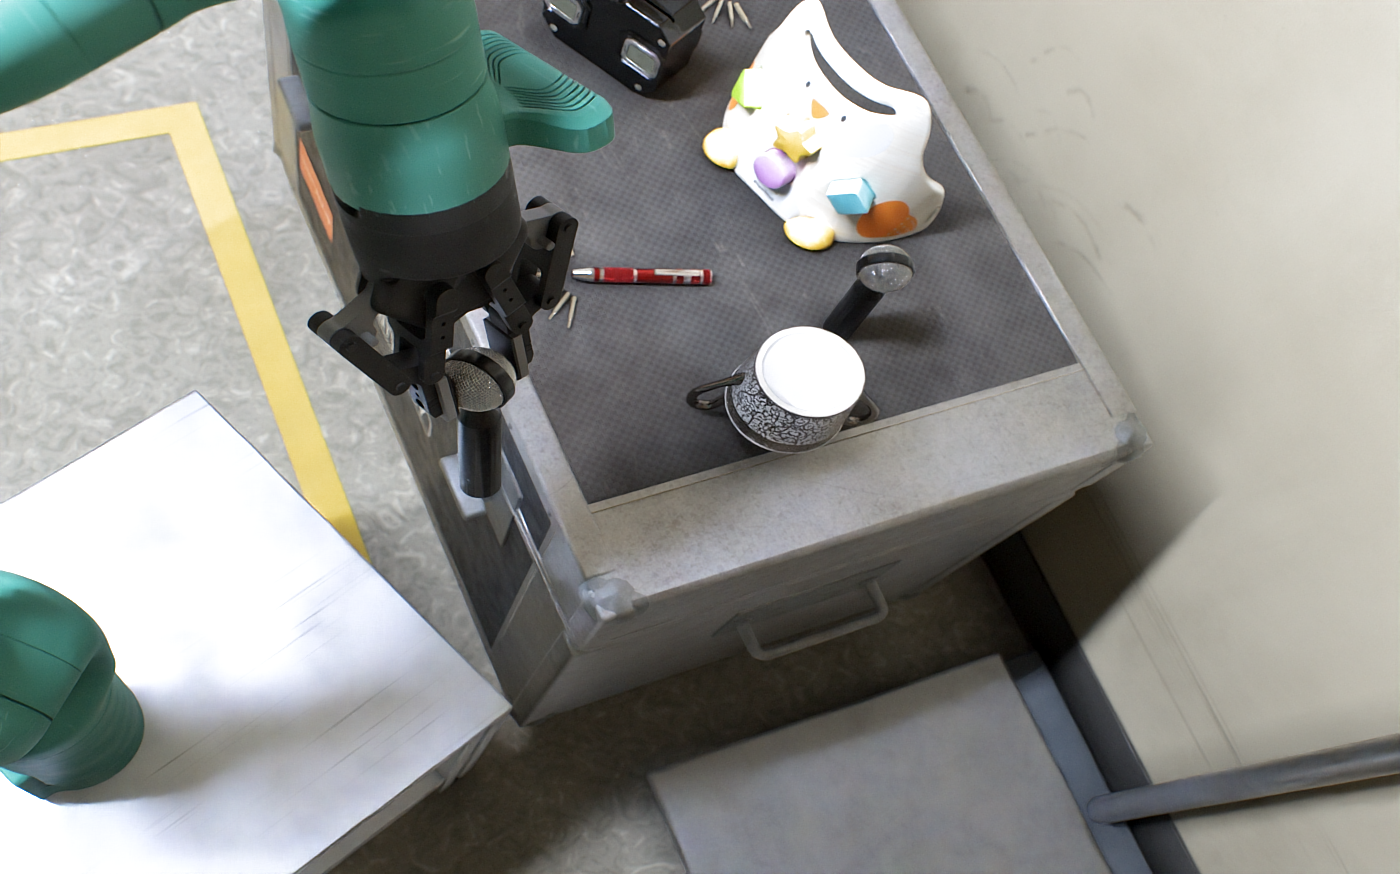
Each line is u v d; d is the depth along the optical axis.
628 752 1.566
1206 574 1.378
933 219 1.158
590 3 1.108
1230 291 1.228
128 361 1.618
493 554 1.279
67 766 0.938
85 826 1.030
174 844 1.038
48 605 0.778
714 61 1.196
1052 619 1.653
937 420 1.106
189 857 1.037
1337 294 1.121
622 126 1.151
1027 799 1.577
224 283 1.679
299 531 1.147
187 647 1.093
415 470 1.519
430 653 1.131
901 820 1.538
